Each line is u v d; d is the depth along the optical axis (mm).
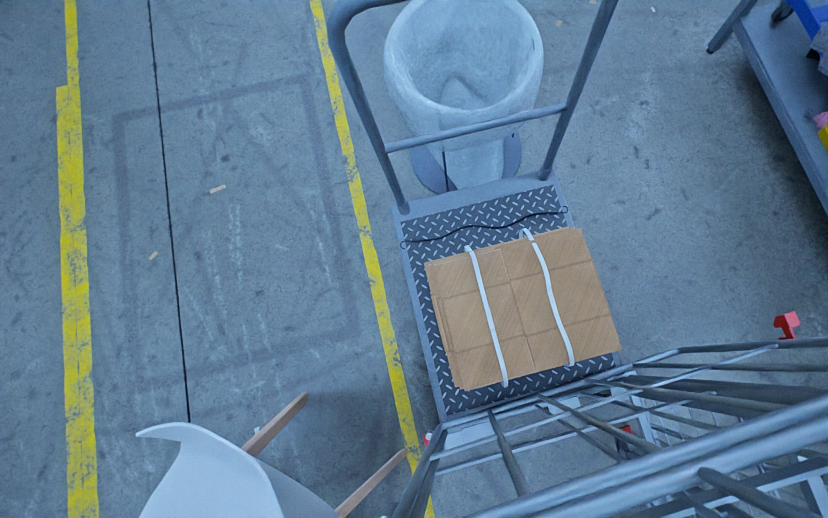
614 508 344
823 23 1541
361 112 818
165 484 904
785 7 1471
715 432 415
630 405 858
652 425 1213
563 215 1350
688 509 364
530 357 1068
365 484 1086
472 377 1055
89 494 1323
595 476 401
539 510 390
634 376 1224
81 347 1435
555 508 351
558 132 1111
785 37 1525
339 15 605
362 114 824
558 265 1128
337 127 1649
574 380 1192
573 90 945
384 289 1490
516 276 1120
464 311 1096
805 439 357
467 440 1194
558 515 343
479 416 1156
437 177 1575
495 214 1350
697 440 410
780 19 1534
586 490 393
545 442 755
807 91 1469
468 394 1212
